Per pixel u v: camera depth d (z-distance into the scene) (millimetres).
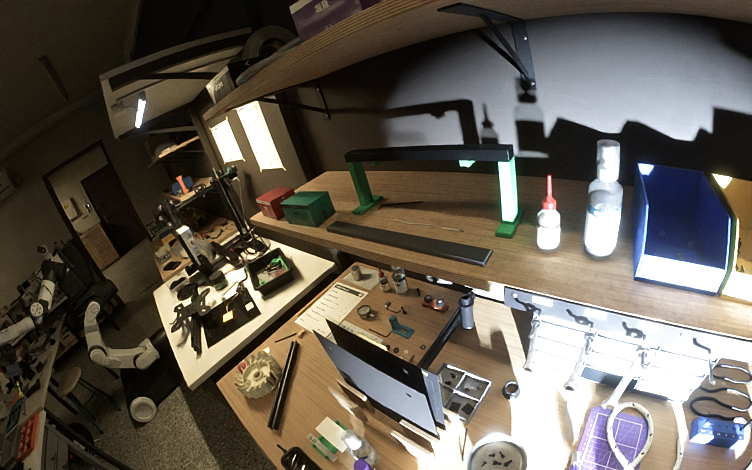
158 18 1164
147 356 1582
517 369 534
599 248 260
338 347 439
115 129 944
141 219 3127
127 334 2438
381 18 215
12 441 445
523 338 594
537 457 363
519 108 438
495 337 626
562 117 394
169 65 554
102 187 4943
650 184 276
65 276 1127
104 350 1353
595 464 300
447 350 641
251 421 590
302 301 1114
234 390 687
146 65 510
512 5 221
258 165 1223
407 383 416
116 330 2572
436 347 636
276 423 570
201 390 1612
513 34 368
